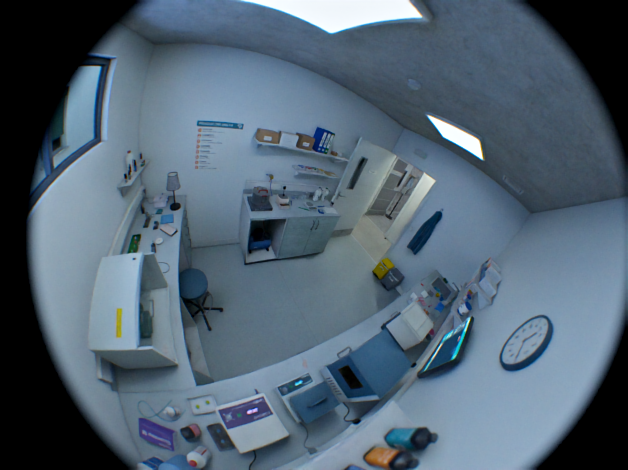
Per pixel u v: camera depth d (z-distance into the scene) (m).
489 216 1.827
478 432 0.144
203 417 0.403
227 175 1.790
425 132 2.096
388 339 0.802
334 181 2.831
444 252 2.453
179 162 1.307
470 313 1.171
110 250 0.539
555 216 0.556
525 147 0.487
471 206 2.036
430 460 0.152
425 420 0.376
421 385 0.716
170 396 0.381
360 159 2.598
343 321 2.274
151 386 0.344
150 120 0.788
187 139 1.211
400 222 4.348
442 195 2.388
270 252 2.567
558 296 0.245
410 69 0.633
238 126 1.465
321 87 1.590
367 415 0.649
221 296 1.817
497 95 0.348
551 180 0.439
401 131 2.735
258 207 1.903
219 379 1.109
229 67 0.939
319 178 2.624
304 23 0.435
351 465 0.197
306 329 1.985
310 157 2.273
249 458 0.317
